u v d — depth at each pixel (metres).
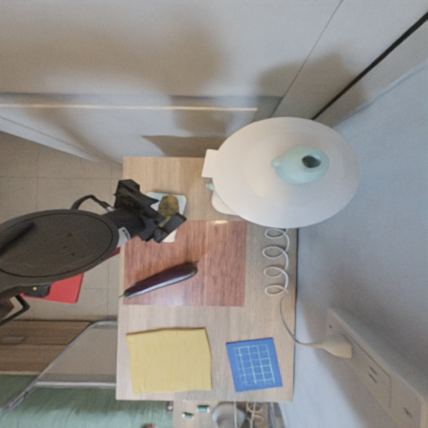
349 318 0.221
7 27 0.172
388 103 0.191
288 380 0.386
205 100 0.295
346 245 0.248
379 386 0.162
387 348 0.175
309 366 0.336
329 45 0.185
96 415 0.647
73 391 0.727
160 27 0.169
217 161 0.152
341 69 0.218
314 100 0.283
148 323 0.386
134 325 0.386
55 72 0.231
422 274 0.155
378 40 0.179
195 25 0.167
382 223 0.194
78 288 0.437
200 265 0.386
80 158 1.137
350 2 0.146
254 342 0.384
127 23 0.166
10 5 0.152
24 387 0.742
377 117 0.204
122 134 0.443
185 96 0.285
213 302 0.386
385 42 0.181
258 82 0.244
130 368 0.382
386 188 0.191
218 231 0.386
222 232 0.386
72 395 0.711
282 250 0.379
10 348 0.909
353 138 0.241
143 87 0.258
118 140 0.487
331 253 0.281
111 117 0.354
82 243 0.090
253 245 0.386
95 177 1.137
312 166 0.122
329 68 0.216
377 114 0.205
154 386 0.380
